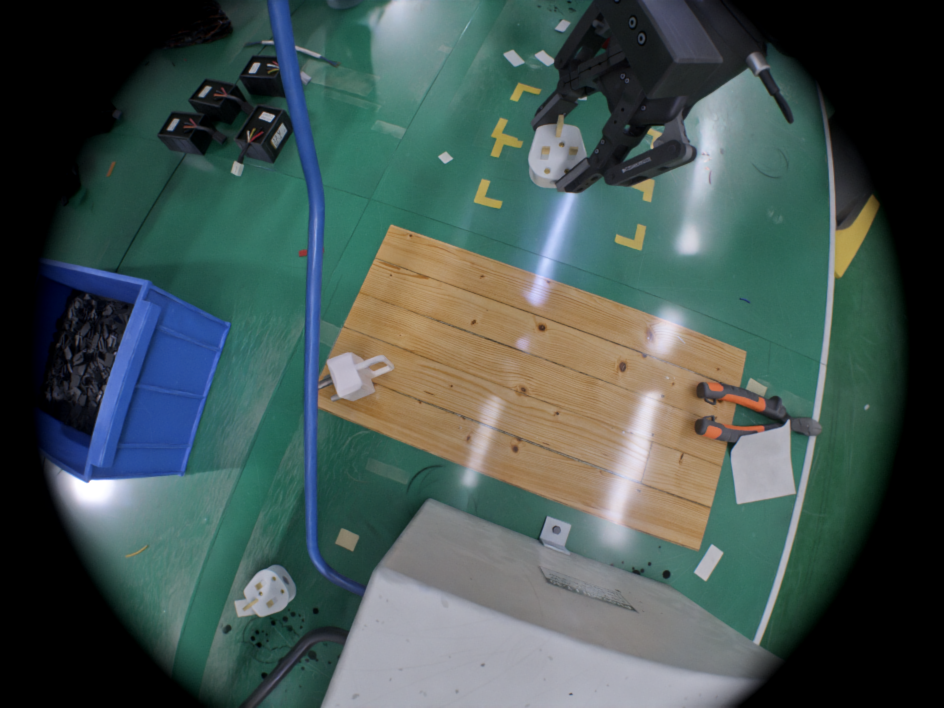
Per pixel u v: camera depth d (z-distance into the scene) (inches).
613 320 18.79
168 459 16.16
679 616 11.20
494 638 7.19
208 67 23.09
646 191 20.44
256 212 20.38
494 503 17.04
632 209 20.22
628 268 19.46
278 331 18.87
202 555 16.52
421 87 22.19
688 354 18.40
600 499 16.98
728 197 20.44
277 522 16.86
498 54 22.75
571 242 19.79
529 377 18.20
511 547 13.39
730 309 18.97
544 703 6.88
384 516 16.93
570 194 20.42
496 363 18.35
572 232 19.91
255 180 20.85
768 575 16.10
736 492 16.96
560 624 7.80
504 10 23.76
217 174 21.01
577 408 17.87
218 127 21.82
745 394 17.03
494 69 22.45
